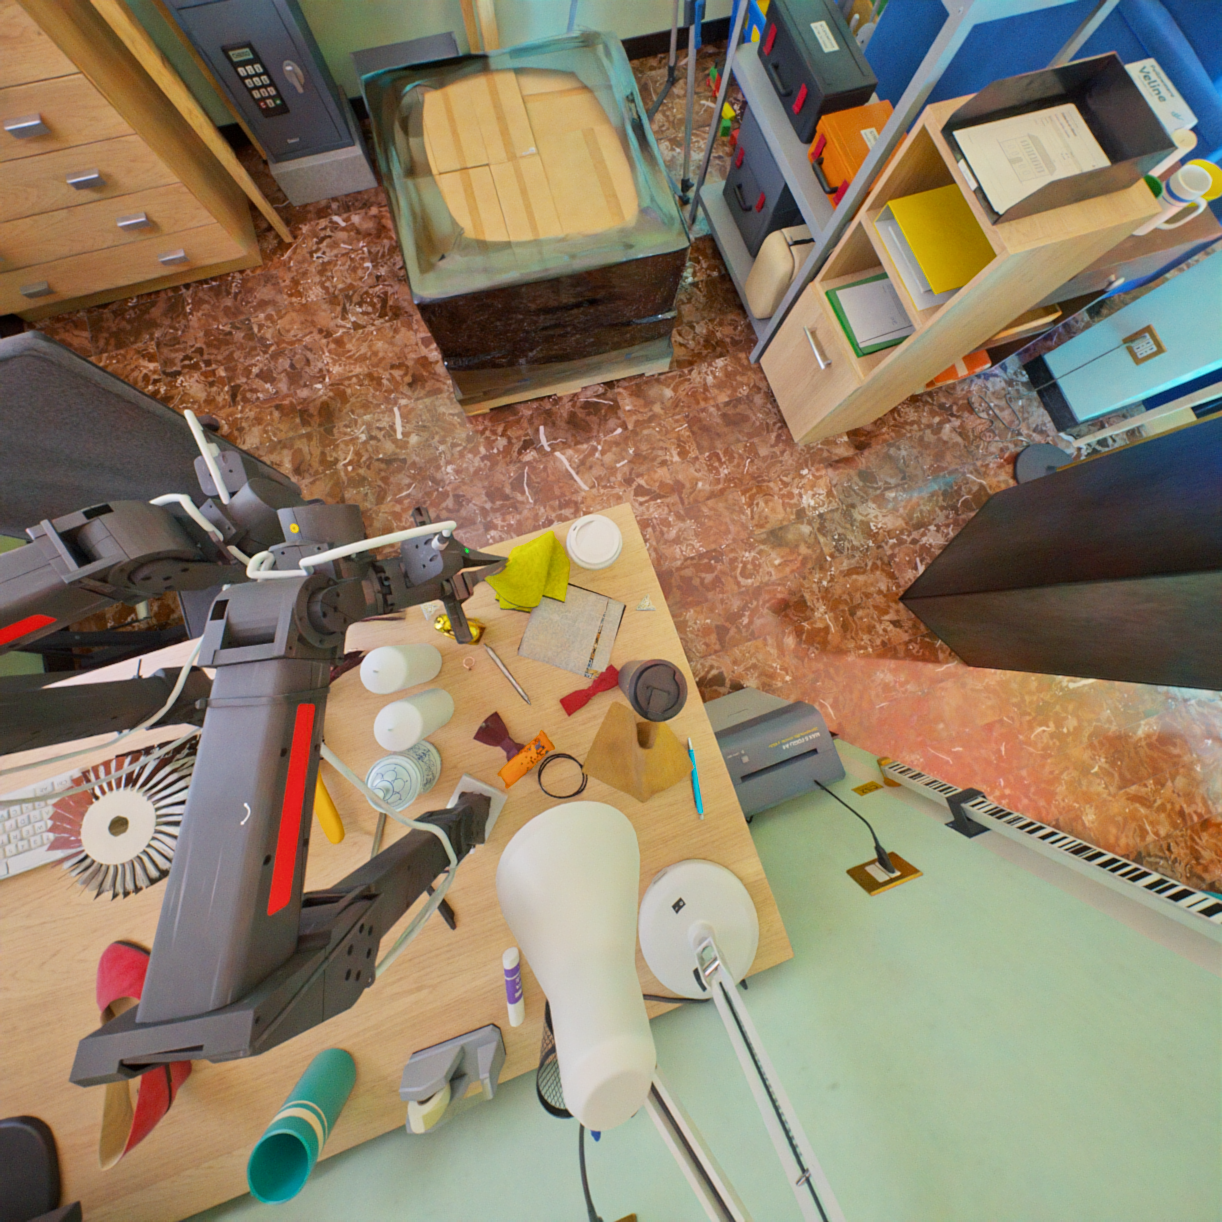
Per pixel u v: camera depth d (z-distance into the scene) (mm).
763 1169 422
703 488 1494
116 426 556
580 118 1135
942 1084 440
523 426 1507
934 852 742
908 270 949
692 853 619
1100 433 1488
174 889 203
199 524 352
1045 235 748
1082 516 1071
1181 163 1000
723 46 1825
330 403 1495
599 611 663
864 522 1494
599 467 1492
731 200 1514
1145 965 481
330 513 317
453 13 1507
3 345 444
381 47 1462
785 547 1469
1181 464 957
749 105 1290
